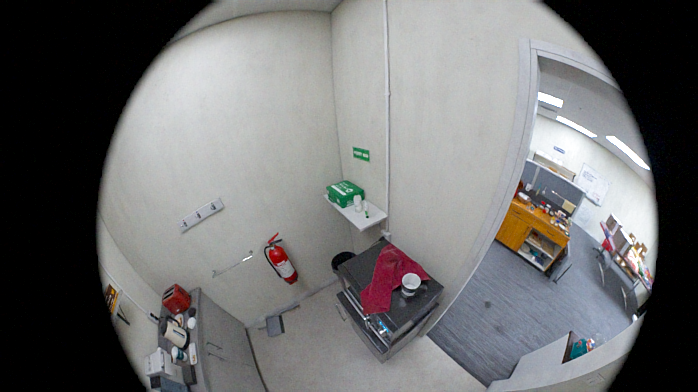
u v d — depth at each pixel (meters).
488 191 0.481
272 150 0.889
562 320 1.117
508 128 0.327
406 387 1.050
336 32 0.550
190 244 0.708
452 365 1.162
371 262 0.865
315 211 1.365
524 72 0.183
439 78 0.400
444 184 0.625
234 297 1.152
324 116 0.981
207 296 0.929
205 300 0.866
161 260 0.518
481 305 1.629
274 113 0.759
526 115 0.257
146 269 0.392
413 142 0.649
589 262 1.651
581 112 0.773
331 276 1.932
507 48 0.171
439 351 1.299
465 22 0.186
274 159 0.930
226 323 1.009
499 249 2.299
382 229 1.196
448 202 0.647
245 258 1.053
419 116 0.557
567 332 0.952
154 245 0.449
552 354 0.558
